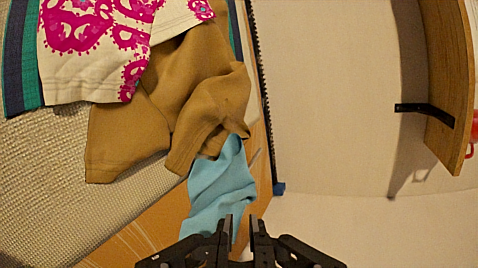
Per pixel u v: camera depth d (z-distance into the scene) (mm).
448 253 144
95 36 94
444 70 199
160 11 155
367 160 427
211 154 248
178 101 187
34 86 69
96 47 98
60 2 62
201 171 241
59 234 77
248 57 382
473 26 125
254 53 426
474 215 154
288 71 458
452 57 160
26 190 61
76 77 95
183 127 187
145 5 139
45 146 80
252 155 394
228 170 254
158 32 157
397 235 285
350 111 414
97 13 93
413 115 327
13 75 51
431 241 208
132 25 132
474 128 150
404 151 364
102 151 122
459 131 166
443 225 219
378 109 375
